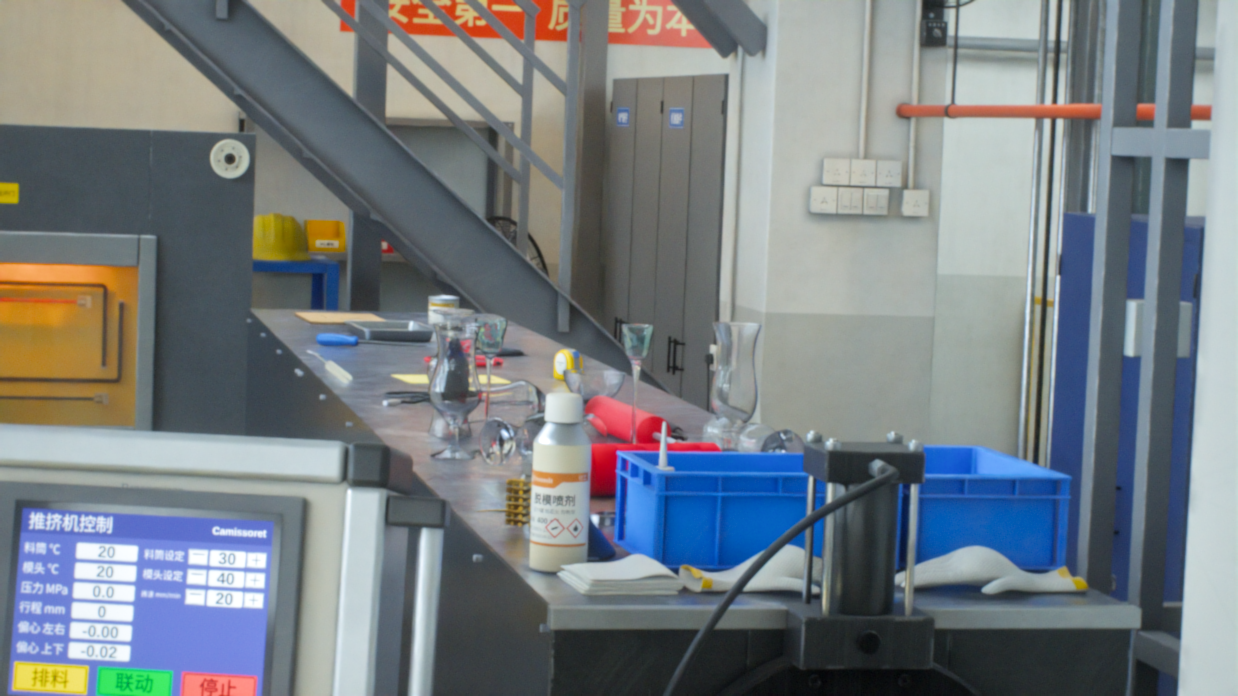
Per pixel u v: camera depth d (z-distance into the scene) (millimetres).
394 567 2843
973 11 11835
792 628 2875
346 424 4740
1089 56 7997
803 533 3123
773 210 8873
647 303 10597
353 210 8525
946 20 8937
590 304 11474
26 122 11030
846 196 8872
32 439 2817
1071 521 6039
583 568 3001
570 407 3059
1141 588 3736
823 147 8889
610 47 11510
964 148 11885
